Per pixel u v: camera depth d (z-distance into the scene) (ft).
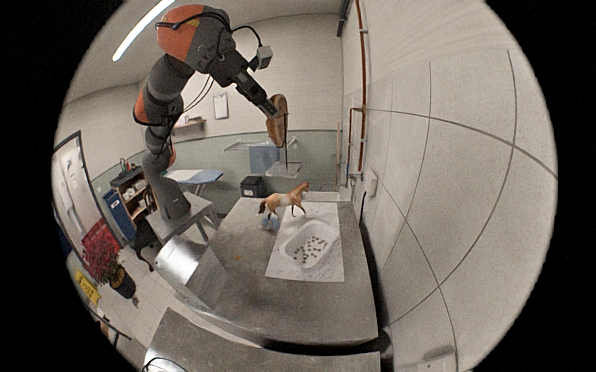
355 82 2.846
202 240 5.859
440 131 0.673
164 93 0.876
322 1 2.503
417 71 0.764
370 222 2.064
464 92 0.401
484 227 0.331
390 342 0.728
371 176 1.889
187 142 5.759
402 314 0.779
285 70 4.336
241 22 3.317
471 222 0.423
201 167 6.243
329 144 5.319
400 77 1.036
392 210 1.392
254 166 4.665
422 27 0.502
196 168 6.298
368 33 1.524
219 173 5.326
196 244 1.067
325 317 0.952
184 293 0.861
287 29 3.623
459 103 0.463
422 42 0.592
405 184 1.158
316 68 4.231
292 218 2.172
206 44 0.552
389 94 1.335
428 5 0.297
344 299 1.094
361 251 1.586
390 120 1.404
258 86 0.733
